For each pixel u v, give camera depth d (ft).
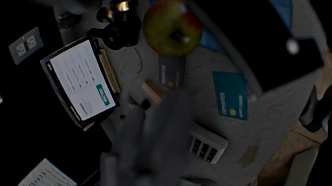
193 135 1.017
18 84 1.176
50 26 1.292
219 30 0.335
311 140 2.899
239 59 0.345
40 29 1.206
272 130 0.690
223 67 0.711
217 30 0.337
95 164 2.501
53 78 1.190
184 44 0.578
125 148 0.355
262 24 0.262
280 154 4.050
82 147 2.182
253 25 0.278
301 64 0.240
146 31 0.560
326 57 1.777
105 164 0.326
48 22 1.252
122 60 1.224
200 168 1.470
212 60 0.730
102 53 1.290
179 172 0.199
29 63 1.233
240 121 0.820
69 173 2.059
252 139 0.823
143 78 1.183
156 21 0.514
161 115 0.246
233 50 0.342
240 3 0.265
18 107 1.227
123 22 0.777
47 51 1.377
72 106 1.394
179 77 0.937
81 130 2.095
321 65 0.197
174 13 0.491
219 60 0.704
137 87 1.312
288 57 0.258
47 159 1.665
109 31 0.731
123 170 0.225
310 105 0.968
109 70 1.388
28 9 0.978
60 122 1.776
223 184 1.384
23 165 1.335
